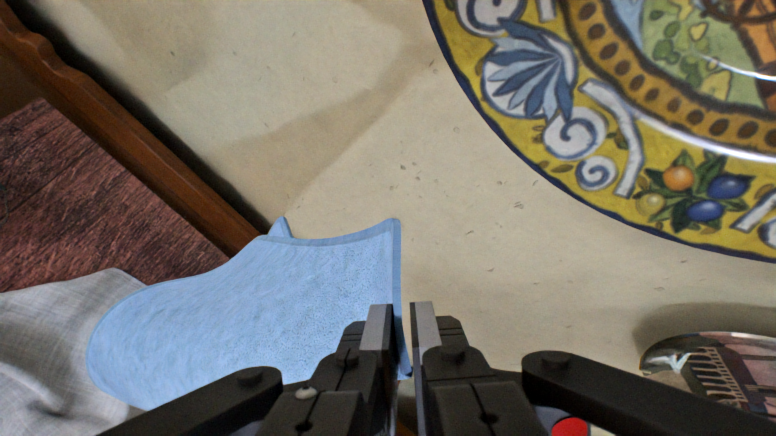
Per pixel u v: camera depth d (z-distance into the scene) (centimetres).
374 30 28.5
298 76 34.9
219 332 20.6
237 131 45.0
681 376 37.2
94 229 47.3
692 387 37.6
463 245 41.2
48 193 45.3
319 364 8.4
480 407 5.5
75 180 47.0
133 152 50.7
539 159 24.6
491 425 5.1
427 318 10.9
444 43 22.0
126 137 48.5
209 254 54.8
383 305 12.3
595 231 32.2
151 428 6.5
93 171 48.3
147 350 24.4
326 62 32.5
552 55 21.0
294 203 50.5
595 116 22.1
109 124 48.1
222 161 51.2
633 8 19.7
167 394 22.6
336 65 32.2
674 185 22.5
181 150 54.1
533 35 20.6
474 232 39.0
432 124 32.1
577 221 32.3
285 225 28.1
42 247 44.0
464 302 48.9
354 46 30.2
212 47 37.2
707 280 30.7
